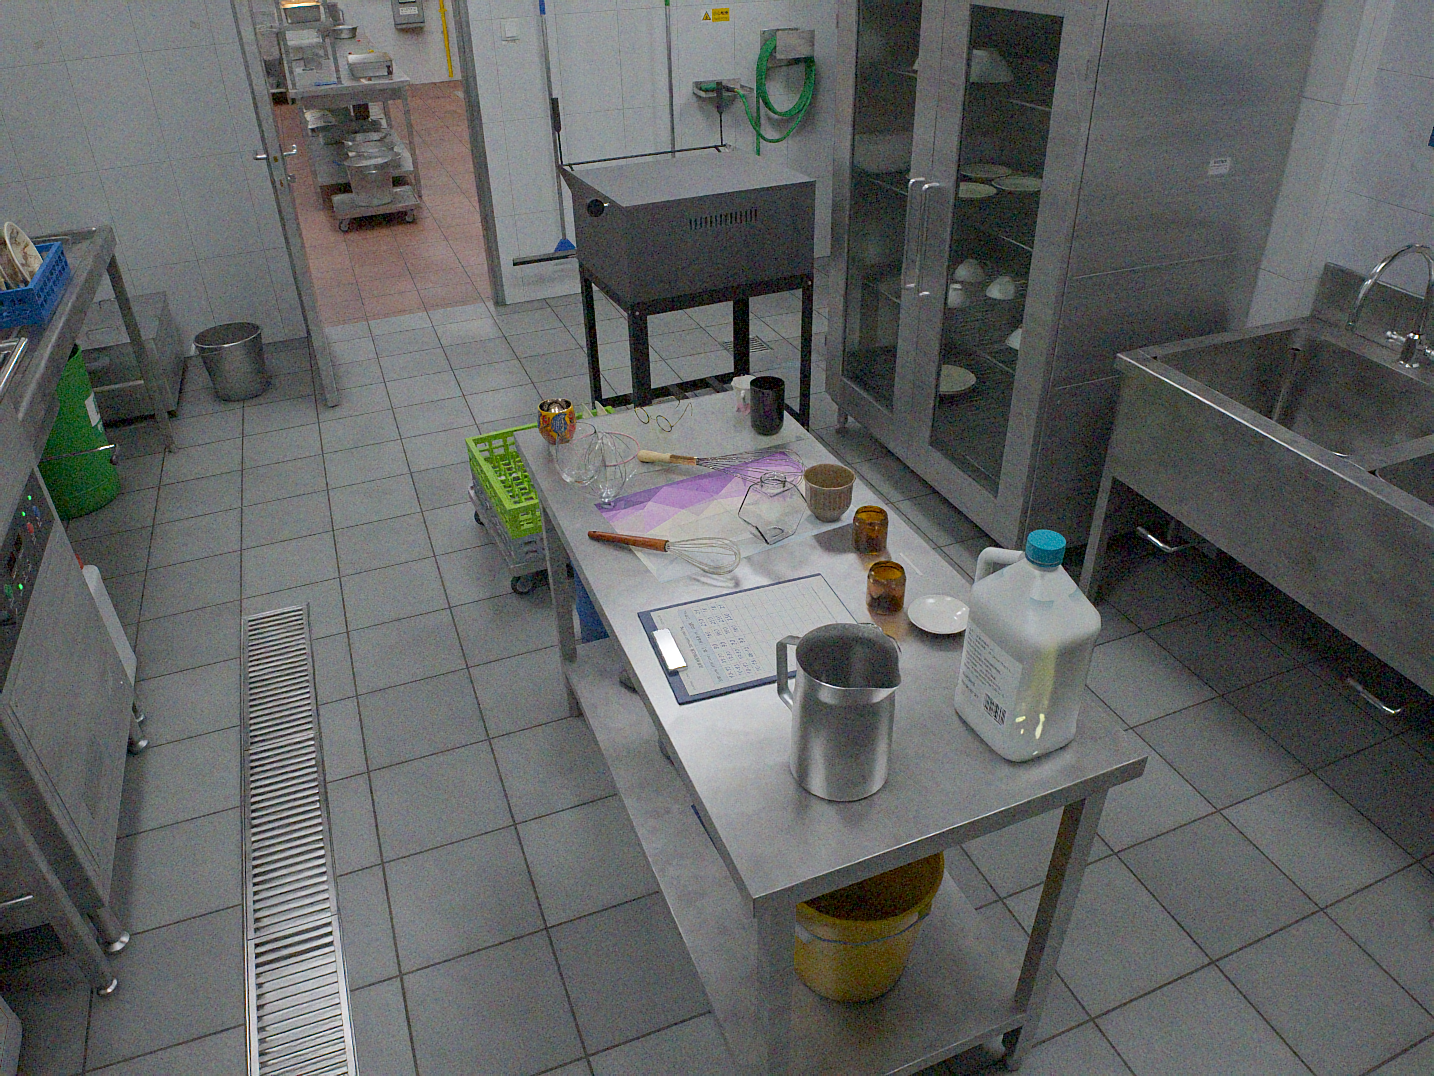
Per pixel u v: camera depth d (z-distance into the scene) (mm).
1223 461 2233
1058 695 1273
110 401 4012
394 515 3442
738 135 5189
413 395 4270
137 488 3653
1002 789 1284
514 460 3180
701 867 1927
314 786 2400
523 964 1978
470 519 3407
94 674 2182
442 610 2977
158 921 2068
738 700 1439
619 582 1691
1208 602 2916
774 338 4701
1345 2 2278
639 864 2182
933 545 3206
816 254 5711
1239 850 2159
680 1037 1841
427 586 3082
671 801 2070
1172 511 2419
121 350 3932
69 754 1914
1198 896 2063
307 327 4875
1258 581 2996
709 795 1289
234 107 4278
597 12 4634
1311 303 2674
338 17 10861
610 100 4863
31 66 3916
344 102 7057
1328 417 2562
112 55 4008
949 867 2152
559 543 2291
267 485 3644
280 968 2036
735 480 1970
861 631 1275
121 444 3964
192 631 2916
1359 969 1899
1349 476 1933
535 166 4892
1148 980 1906
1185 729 2480
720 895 1871
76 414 3347
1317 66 2389
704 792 1294
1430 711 2498
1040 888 2098
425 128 9419
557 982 1943
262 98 3518
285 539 3330
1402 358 2372
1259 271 2701
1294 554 2103
